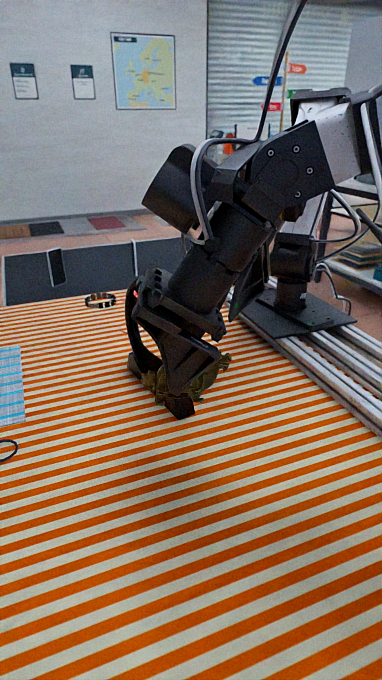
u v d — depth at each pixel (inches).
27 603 15.74
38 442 23.48
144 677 13.64
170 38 184.64
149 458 22.32
